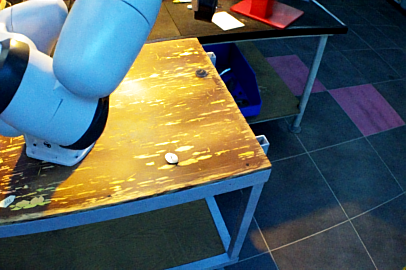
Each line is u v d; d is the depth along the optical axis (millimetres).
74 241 1234
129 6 351
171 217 1361
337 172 1833
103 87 361
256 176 827
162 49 1157
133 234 1290
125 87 995
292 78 2448
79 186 732
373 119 2195
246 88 1935
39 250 1178
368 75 2603
